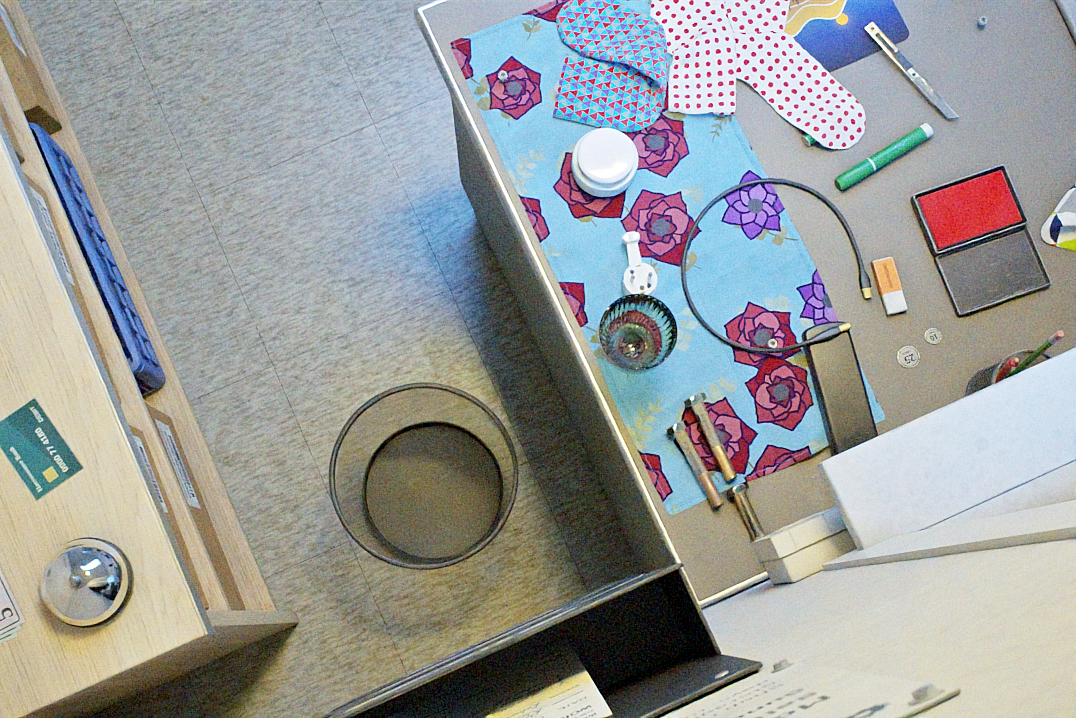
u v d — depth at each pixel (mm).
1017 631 554
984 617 627
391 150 2460
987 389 1334
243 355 2401
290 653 2322
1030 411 1331
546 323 1989
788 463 1633
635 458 1636
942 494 1318
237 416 2384
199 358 2399
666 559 1844
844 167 1694
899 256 1677
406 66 2485
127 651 1420
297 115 2469
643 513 1857
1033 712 409
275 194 2446
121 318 2115
